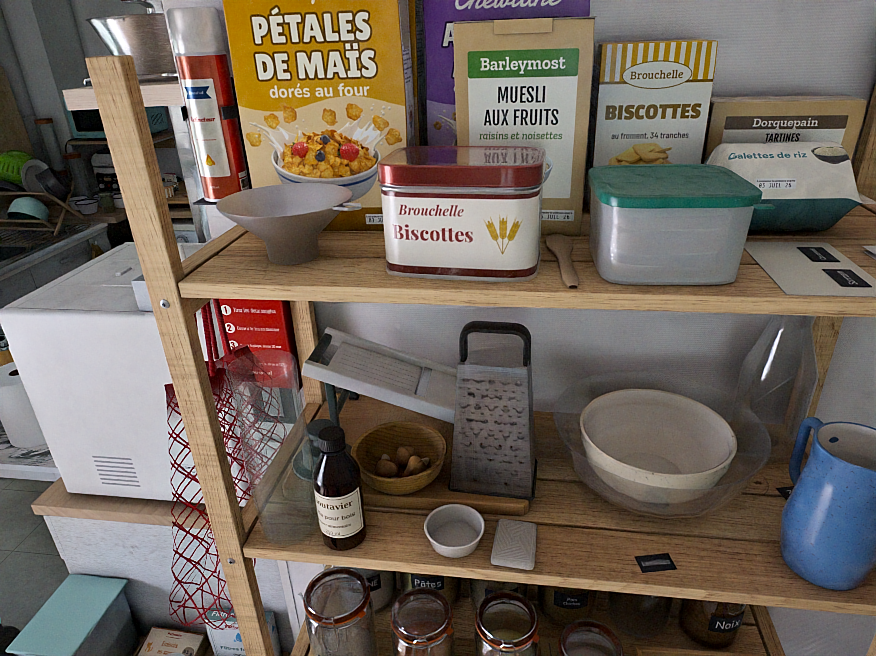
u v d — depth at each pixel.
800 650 1.176
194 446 0.678
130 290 1.224
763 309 0.515
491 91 0.622
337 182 0.693
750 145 0.626
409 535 0.754
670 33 0.743
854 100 0.669
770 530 0.741
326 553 0.732
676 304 0.524
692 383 0.952
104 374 1.181
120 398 1.203
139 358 1.151
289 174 0.695
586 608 1.022
